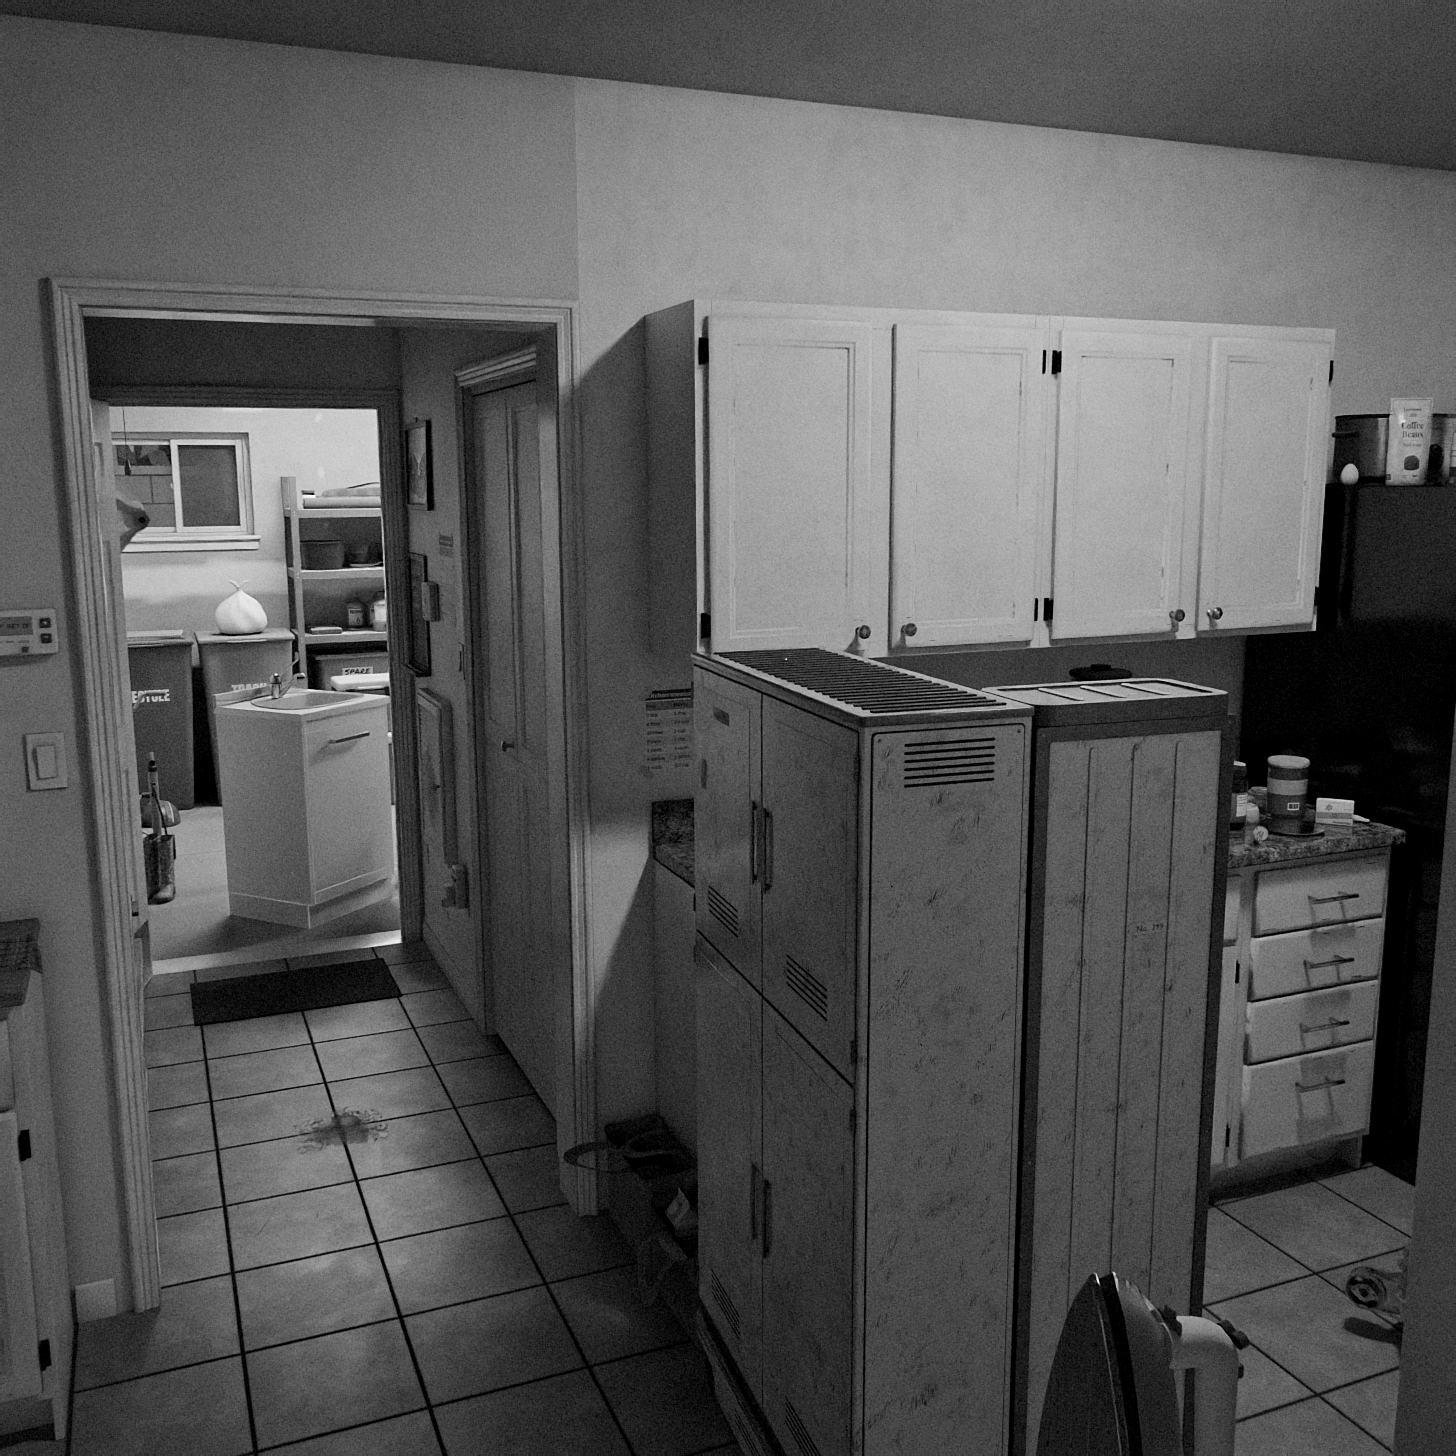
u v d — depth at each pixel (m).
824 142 3.219
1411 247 3.943
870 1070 1.896
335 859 5.663
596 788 3.248
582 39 2.834
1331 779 3.654
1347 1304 3.014
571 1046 3.327
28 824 2.793
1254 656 3.877
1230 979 3.285
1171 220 3.619
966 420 3.115
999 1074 1.964
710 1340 2.643
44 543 2.726
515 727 3.959
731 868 2.357
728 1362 2.570
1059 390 3.198
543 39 2.821
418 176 2.888
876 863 1.849
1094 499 3.280
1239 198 3.690
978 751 1.870
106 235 2.686
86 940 2.869
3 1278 2.494
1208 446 3.379
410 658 5.257
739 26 2.840
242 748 5.601
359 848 5.787
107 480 4.661
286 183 2.794
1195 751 1.983
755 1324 2.383
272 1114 3.951
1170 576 3.390
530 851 3.930
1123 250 3.576
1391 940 3.511
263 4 2.609
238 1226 3.357
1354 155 3.783
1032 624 3.258
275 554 8.107
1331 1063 3.458
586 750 3.207
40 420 2.691
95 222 2.675
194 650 8.017
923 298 3.378
